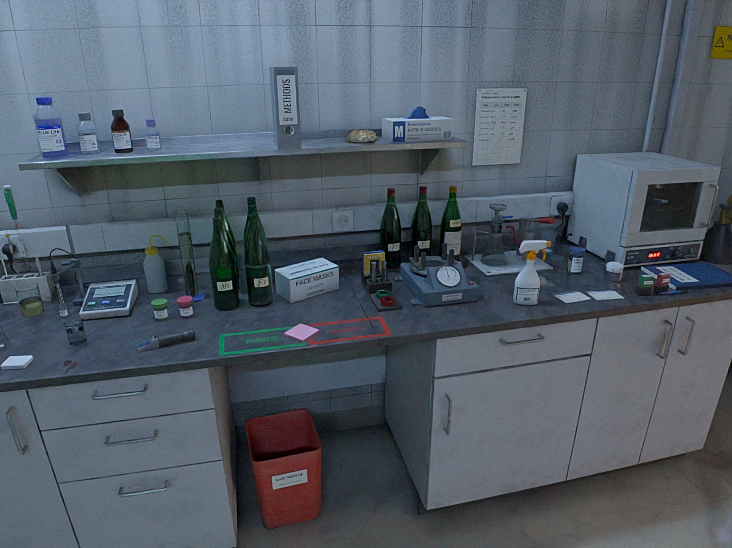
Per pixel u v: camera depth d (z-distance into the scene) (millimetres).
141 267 1956
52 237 1809
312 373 2247
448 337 1579
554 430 1899
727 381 2817
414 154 2062
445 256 1899
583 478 2162
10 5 1564
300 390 2265
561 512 2004
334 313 1677
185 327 1593
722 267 2333
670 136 2263
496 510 2022
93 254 1915
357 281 1924
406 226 2115
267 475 1826
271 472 1826
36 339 1522
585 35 2039
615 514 1985
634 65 2137
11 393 1363
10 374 1343
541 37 2002
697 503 2019
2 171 1736
